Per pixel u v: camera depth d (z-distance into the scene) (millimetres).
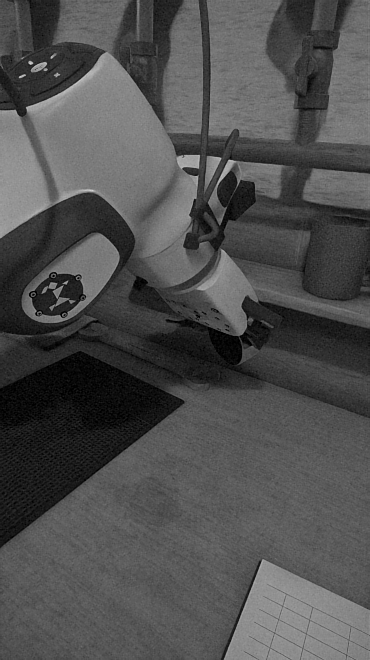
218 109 578
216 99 575
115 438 536
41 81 206
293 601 352
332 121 508
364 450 544
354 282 487
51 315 260
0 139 218
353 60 474
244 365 714
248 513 444
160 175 261
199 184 291
